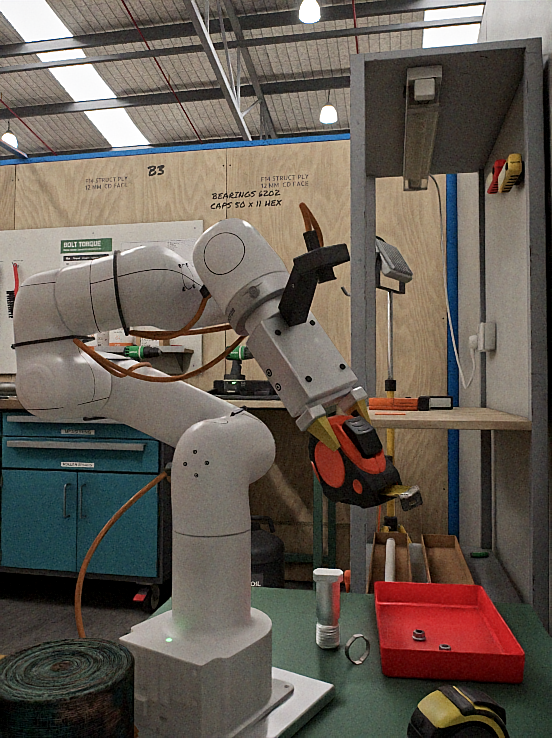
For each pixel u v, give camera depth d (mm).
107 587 2890
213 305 680
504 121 1498
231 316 591
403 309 2915
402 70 1266
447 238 2886
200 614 583
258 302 574
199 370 633
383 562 1663
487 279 1791
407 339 2907
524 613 888
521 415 1317
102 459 2506
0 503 2605
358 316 1216
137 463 2476
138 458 2476
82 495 2517
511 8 1526
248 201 3078
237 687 554
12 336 3284
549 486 1181
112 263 628
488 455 1817
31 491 2562
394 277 2185
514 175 1251
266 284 576
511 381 1429
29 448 2570
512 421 1156
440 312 2882
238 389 2571
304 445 2984
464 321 2612
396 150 1704
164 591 2840
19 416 2543
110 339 3049
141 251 622
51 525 2540
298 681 654
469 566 1635
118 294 613
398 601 920
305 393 546
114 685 392
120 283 617
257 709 580
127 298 619
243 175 3087
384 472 538
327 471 580
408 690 663
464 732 474
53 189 3288
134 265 613
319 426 546
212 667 541
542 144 1160
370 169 1856
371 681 684
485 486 1815
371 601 939
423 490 2870
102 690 385
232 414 699
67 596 2763
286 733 565
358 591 1199
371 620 862
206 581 584
